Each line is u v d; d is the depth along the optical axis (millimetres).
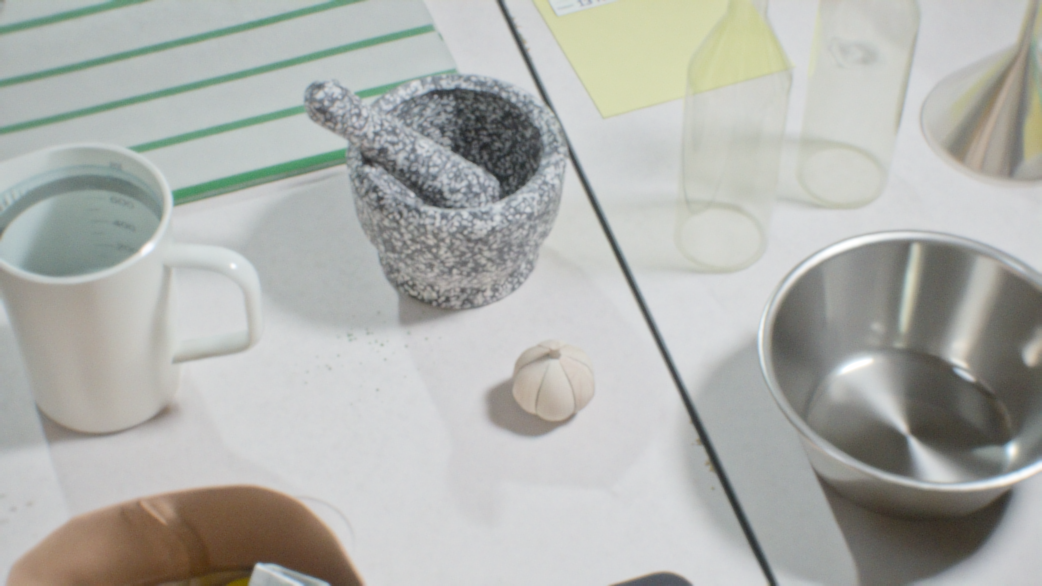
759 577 1239
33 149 1460
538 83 1525
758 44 1546
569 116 1496
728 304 1380
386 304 1378
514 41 1549
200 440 1303
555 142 1336
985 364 1330
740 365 1346
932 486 1184
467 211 1296
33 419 1313
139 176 1261
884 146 1478
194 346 1291
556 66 1530
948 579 1239
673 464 1294
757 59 1535
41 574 1040
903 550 1253
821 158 1470
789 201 1442
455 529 1260
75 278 1188
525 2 1577
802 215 1434
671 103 1506
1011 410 1316
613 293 1386
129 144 1463
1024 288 1296
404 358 1348
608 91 1512
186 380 1335
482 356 1349
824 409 1321
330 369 1340
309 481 1283
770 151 1474
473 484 1282
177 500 1056
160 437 1304
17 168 1253
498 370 1342
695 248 1413
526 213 1307
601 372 1341
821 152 1474
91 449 1298
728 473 1289
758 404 1325
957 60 1538
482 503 1273
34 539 1254
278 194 1443
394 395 1328
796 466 1293
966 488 1184
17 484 1280
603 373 1341
